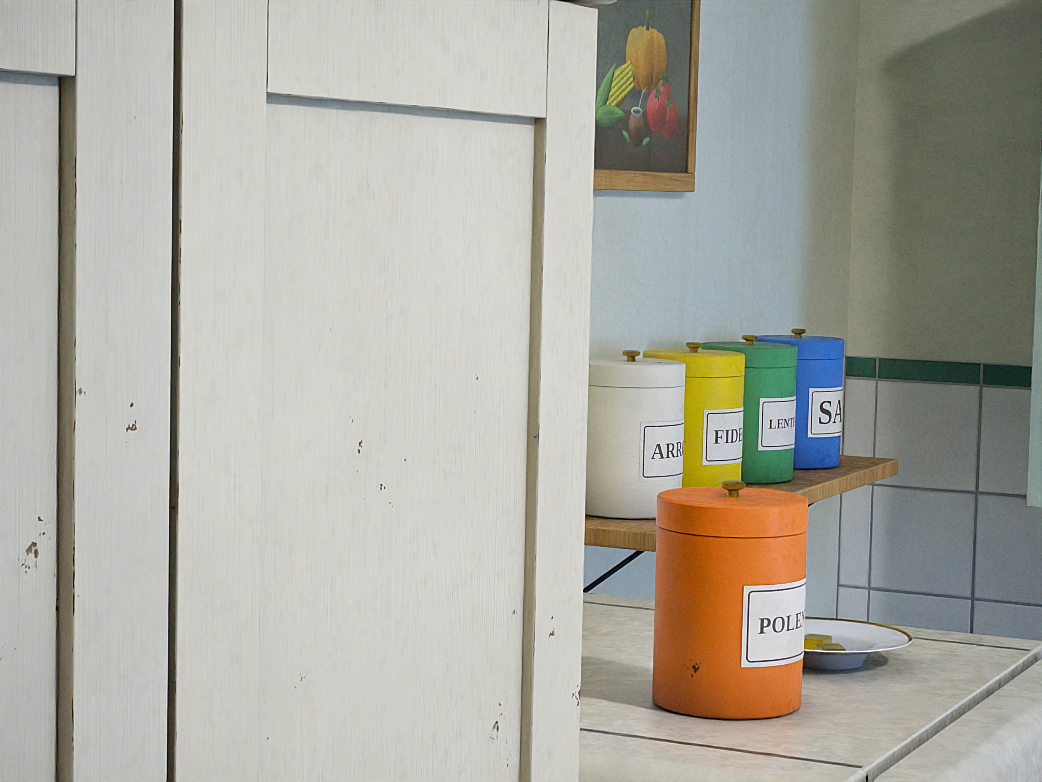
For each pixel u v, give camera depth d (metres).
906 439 3.279
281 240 1.113
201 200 1.036
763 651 1.643
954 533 3.257
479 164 1.296
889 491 3.295
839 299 3.273
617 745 1.563
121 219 0.983
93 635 0.982
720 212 2.836
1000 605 3.235
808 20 3.085
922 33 3.236
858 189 3.293
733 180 2.869
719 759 1.531
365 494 1.201
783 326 3.067
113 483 0.988
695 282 2.775
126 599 1.002
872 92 3.274
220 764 1.077
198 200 1.034
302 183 1.127
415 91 1.208
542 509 1.379
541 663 1.390
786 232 3.056
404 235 1.223
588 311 1.422
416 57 1.207
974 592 3.251
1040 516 3.202
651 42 2.577
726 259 2.863
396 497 1.232
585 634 1.954
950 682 1.793
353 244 1.175
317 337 1.149
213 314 1.050
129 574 1.003
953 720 1.705
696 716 1.652
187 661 1.047
